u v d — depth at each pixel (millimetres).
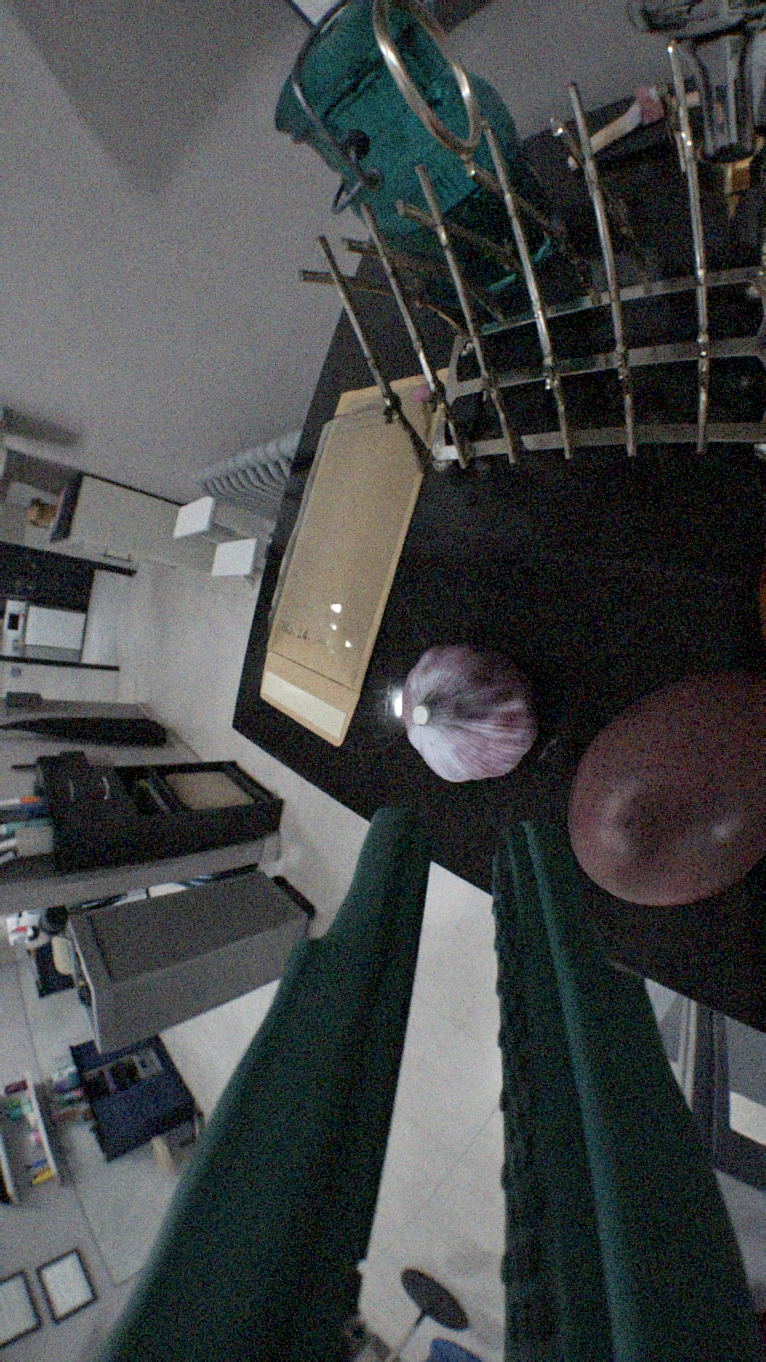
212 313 455
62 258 333
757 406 107
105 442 1046
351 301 125
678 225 118
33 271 348
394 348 235
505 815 166
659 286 114
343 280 120
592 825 96
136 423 885
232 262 357
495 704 138
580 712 150
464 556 190
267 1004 1716
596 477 150
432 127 52
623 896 93
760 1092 397
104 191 246
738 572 114
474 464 190
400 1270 996
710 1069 250
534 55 118
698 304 71
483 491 186
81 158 204
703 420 96
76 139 184
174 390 698
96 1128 1819
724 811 73
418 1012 1161
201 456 1089
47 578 4728
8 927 2997
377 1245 1100
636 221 130
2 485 1330
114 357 579
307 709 253
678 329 124
